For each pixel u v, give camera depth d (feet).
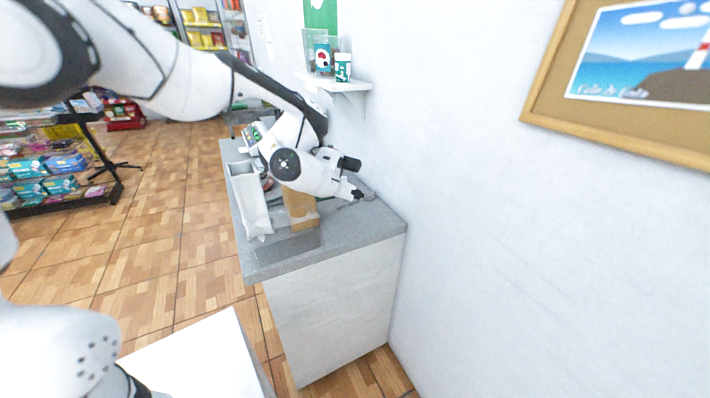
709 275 0.990
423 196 2.470
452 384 2.892
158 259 5.941
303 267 2.413
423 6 1.880
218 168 10.046
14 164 6.332
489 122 1.649
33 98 0.710
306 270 2.450
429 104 2.082
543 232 1.522
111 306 4.895
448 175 2.099
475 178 1.864
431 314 2.904
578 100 1.186
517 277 1.764
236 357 1.944
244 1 8.088
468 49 1.648
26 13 0.661
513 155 1.564
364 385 3.912
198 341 2.036
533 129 1.423
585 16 1.090
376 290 3.302
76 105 7.579
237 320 2.199
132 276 5.507
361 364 4.163
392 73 2.404
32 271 5.536
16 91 0.674
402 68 2.261
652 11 0.923
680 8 0.850
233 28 9.622
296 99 1.599
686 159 0.936
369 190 3.419
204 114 1.283
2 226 0.840
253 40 8.457
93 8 0.874
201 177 9.376
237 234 2.584
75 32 0.783
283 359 4.190
